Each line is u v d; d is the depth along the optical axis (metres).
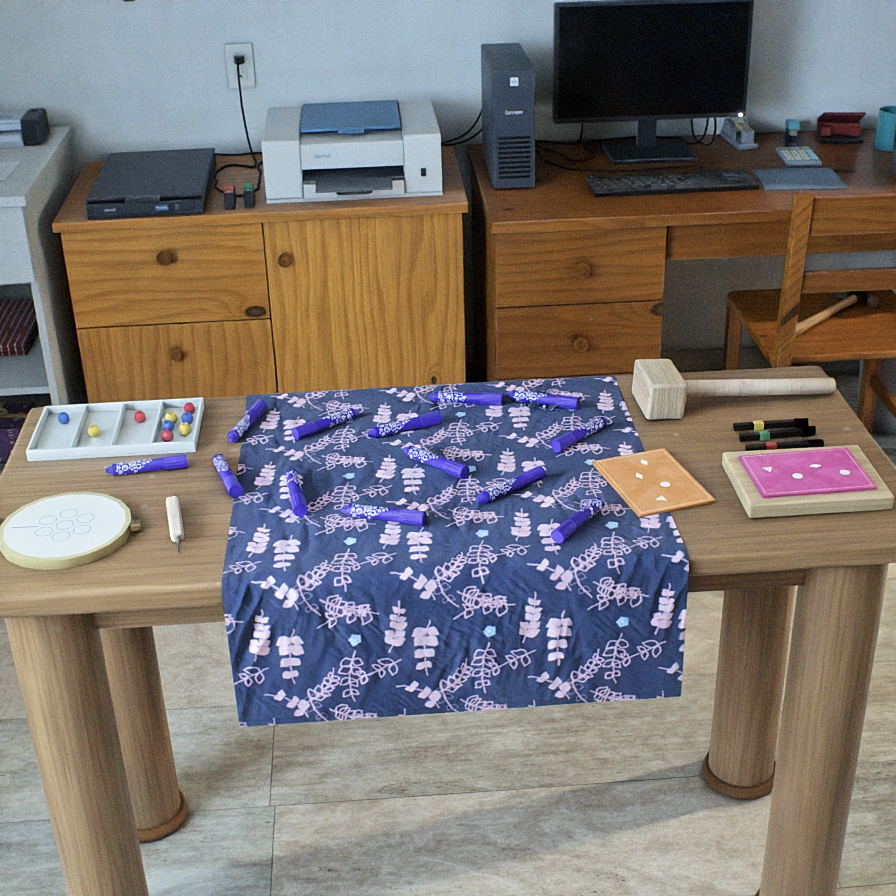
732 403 2.125
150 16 3.427
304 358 3.359
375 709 1.817
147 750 2.333
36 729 1.864
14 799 2.518
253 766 2.587
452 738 2.647
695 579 1.870
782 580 1.882
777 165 3.401
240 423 2.061
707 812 2.450
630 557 1.744
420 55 3.526
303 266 3.245
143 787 2.363
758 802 2.469
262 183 3.362
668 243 3.149
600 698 1.836
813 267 3.895
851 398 3.908
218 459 1.965
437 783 2.535
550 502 1.869
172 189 3.172
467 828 2.430
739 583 1.879
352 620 1.745
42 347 3.206
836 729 1.957
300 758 2.605
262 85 3.532
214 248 3.206
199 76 3.508
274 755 2.614
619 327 3.219
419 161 3.199
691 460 1.966
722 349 3.987
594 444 2.014
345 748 2.628
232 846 2.402
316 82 3.539
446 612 1.750
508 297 3.161
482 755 2.601
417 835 2.417
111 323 3.276
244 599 1.718
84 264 3.200
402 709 1.820
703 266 3.868
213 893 2.305
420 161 3.199
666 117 3.457
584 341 3.196
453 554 1.758
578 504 1.863
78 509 1.854
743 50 3.390
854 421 2.062
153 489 1.928
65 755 1.873
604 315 3.201
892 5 3.554
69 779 1.894
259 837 2.421
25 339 3.446
